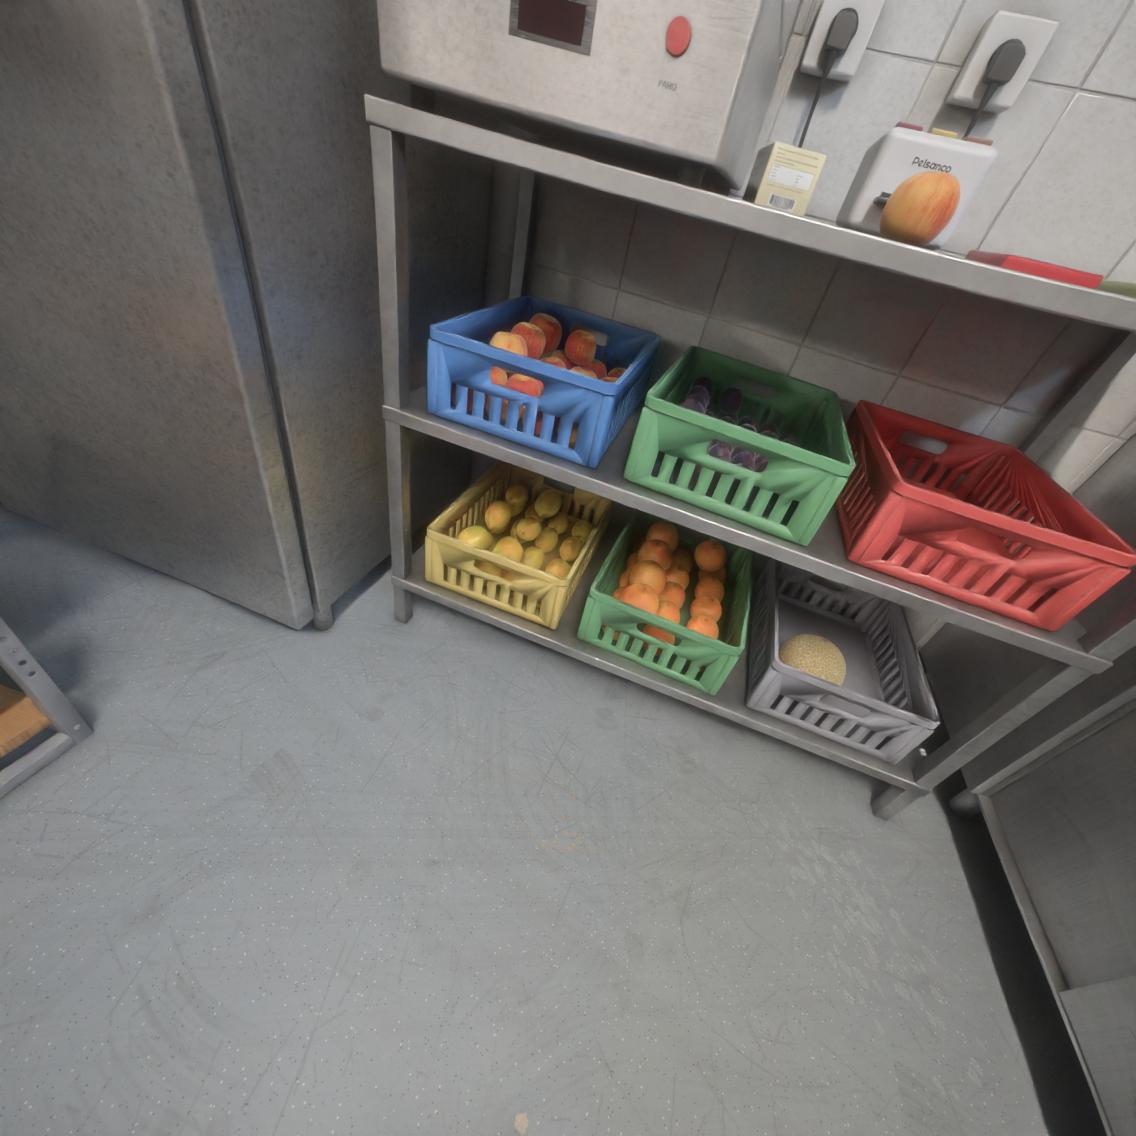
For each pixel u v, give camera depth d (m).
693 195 0.532
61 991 0.597
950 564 0.693
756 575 1.336
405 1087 0.590
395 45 0.535
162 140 0.491
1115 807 0.743
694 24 0.457
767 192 0.593
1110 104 0.729
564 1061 0.633
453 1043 0.624
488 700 1.022
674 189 0.534
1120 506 0.890
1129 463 0.906
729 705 0.967
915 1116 0.671
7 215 0.599
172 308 0.600
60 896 0.658
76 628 0.950
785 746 1.091
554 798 0.892
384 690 0.987
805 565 0.735
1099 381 0.869
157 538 0.899
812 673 0.941
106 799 0.748
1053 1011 0.805
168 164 0.502
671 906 0.795
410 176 0.785
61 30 0.465
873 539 0.706
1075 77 0.725
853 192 0.675
